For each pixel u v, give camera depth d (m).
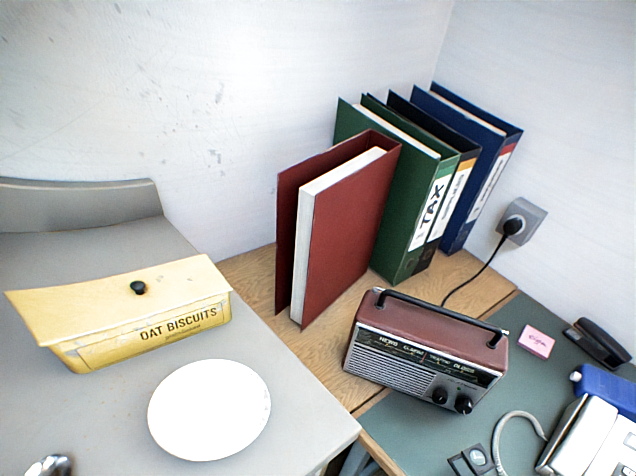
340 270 0.775
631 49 0.746
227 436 0.441
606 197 0.815
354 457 0.827
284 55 0.676
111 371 0.472
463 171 0.768
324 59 0.729
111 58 0.552
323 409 0.495
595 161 0.805
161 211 0.673
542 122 0.837
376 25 0.773
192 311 0.491
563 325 0.962
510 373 0.822
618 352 0.861
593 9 0.763
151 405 0.435
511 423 0.738
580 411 0.717
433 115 0.896
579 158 0.818
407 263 0.886
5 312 0.500
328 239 0.643
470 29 0.878
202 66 0.607
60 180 0.586
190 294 0.481
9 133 0.545
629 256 0.832
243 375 0.489
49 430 0.419
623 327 0.901
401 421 0.692
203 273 0.509
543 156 0.857
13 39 0.517
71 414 0.432
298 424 0.475
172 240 0.644
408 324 0.621
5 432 0.415
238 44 0.624
